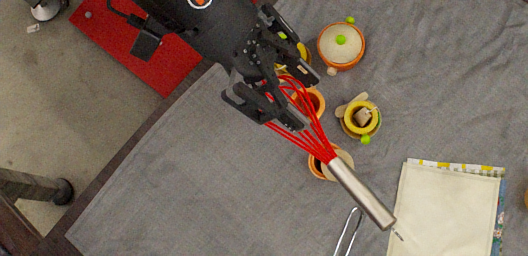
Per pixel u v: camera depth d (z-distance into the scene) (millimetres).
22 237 995
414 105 967
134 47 597
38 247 932
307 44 987
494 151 936
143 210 941
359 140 958
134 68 1640
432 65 978
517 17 984
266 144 958
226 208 941
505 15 992
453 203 932
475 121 961
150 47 594
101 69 1654
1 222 970
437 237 925
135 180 950
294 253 927
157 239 933
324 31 918
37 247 932
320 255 926
